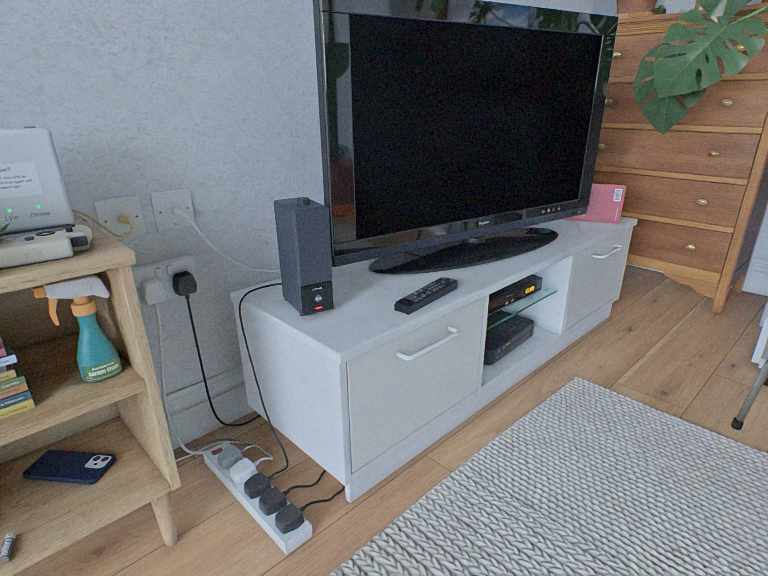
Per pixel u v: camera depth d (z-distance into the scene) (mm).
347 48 995
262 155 1191
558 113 1403
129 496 865
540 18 1247
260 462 1182
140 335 775
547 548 942
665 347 1696
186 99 1031
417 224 1251
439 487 1090
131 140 980
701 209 1886
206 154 1094
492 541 961
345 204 1112
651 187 1993
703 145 1823
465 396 1260
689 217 1923
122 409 1034
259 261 1269
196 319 1190
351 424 965
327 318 1011
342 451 975
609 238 1659
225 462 1107
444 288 1108
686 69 1434
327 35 964
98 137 938
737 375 1525
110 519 832
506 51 1225
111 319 861
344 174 1085
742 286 2148
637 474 1123
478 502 1051
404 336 1006
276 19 1120
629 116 1978
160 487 884
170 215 1067
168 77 995
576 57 1369
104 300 859
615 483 1101
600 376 1526
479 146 1279
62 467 919
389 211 1189
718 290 1920
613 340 1746
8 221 764
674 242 1988
